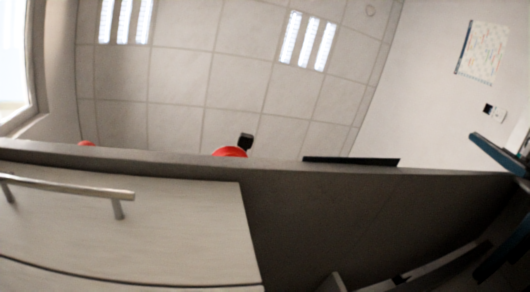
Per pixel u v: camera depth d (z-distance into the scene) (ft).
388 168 1.354
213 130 7.844
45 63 3.780
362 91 8.333
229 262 0.630
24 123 3.669
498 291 2.529
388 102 7.746
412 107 6.639
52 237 0.477
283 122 8.316
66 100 5.261
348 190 1.269
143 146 7.488
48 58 3.849
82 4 4.351
